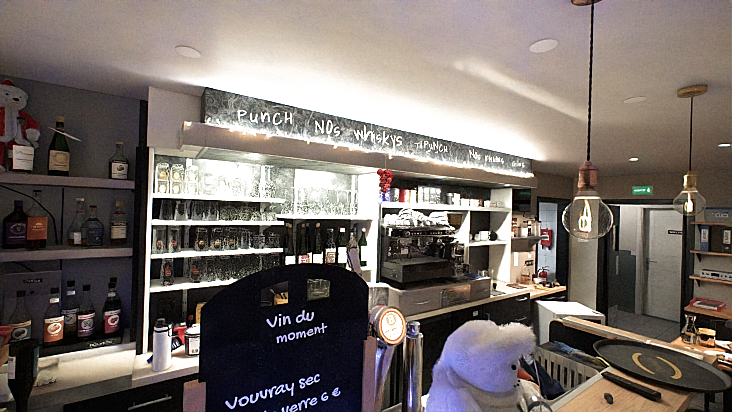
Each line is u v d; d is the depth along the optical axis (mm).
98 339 1646
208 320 503
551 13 960
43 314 1583
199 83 1600
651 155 3106
